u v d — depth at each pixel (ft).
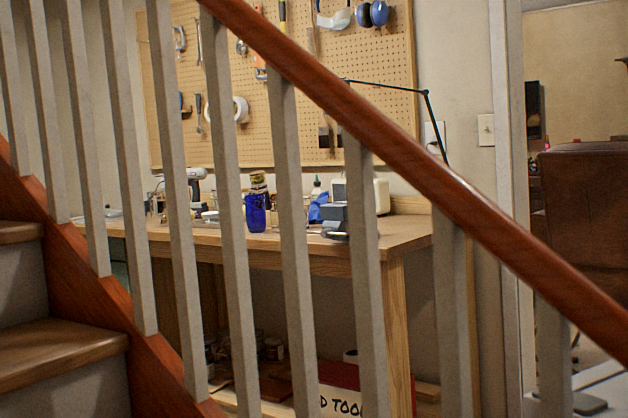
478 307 9.018
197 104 11.531
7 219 4.986
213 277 11.721
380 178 9.294
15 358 3.889
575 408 3.461
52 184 4.563
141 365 4.183
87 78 4.275
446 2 8.685
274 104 3.221
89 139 4.295
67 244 4.518
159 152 12.572
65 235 4.544
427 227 8.253
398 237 7.759
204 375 3.951
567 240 13.475
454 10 8.632
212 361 10.378
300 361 3.355
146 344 4.118
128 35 12.795
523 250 2.529
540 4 22.282
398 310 7.647
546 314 2.528
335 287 10.508
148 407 4.200
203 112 11.676
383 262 7.505
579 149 12.885
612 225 12.821
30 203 4.745
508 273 8.632
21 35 14.472
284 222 3.289
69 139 14.543
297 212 3.279
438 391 8.982
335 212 7.529
